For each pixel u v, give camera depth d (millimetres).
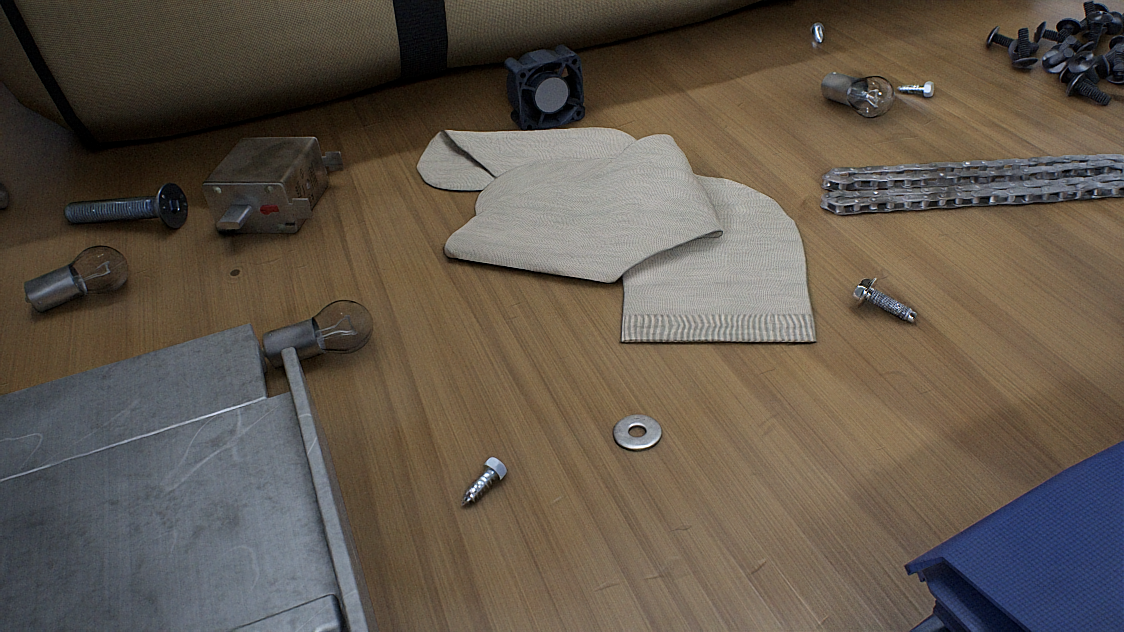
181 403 333
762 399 346
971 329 367
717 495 312
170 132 557
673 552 295
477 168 502
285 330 378
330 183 509
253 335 363
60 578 275
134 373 350
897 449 321
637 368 366
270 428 319
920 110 516
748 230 432
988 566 221
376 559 303
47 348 411
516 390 362
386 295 420
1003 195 430
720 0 609
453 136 515
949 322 371
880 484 309
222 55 508
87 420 331
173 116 540
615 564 293
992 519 231
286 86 546
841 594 277
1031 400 333
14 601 270
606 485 319
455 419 352
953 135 490
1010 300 379
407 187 498
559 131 509
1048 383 339
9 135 598
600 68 600
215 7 485
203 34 493
